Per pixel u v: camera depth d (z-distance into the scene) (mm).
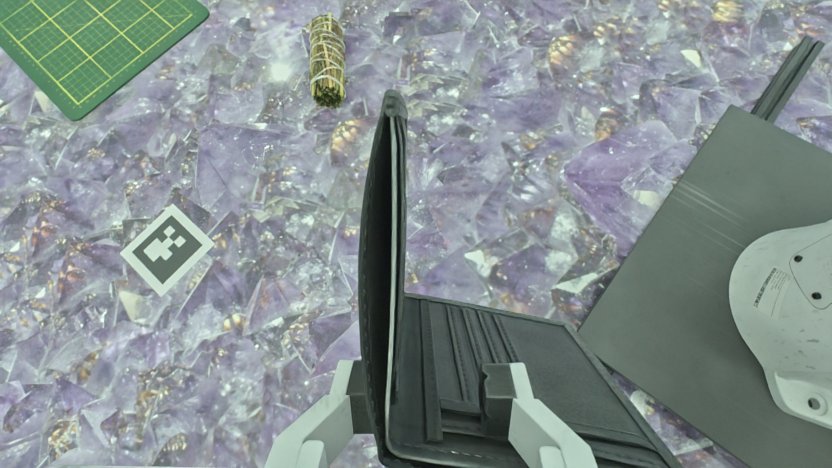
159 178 488
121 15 573
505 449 139
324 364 406
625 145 455
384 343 152
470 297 416
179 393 409
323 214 457
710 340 361
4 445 406
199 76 532
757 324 345
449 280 423
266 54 535
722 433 339
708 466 355
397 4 544
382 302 150
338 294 427
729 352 357
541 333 228
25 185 500
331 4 553
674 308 372
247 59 535
